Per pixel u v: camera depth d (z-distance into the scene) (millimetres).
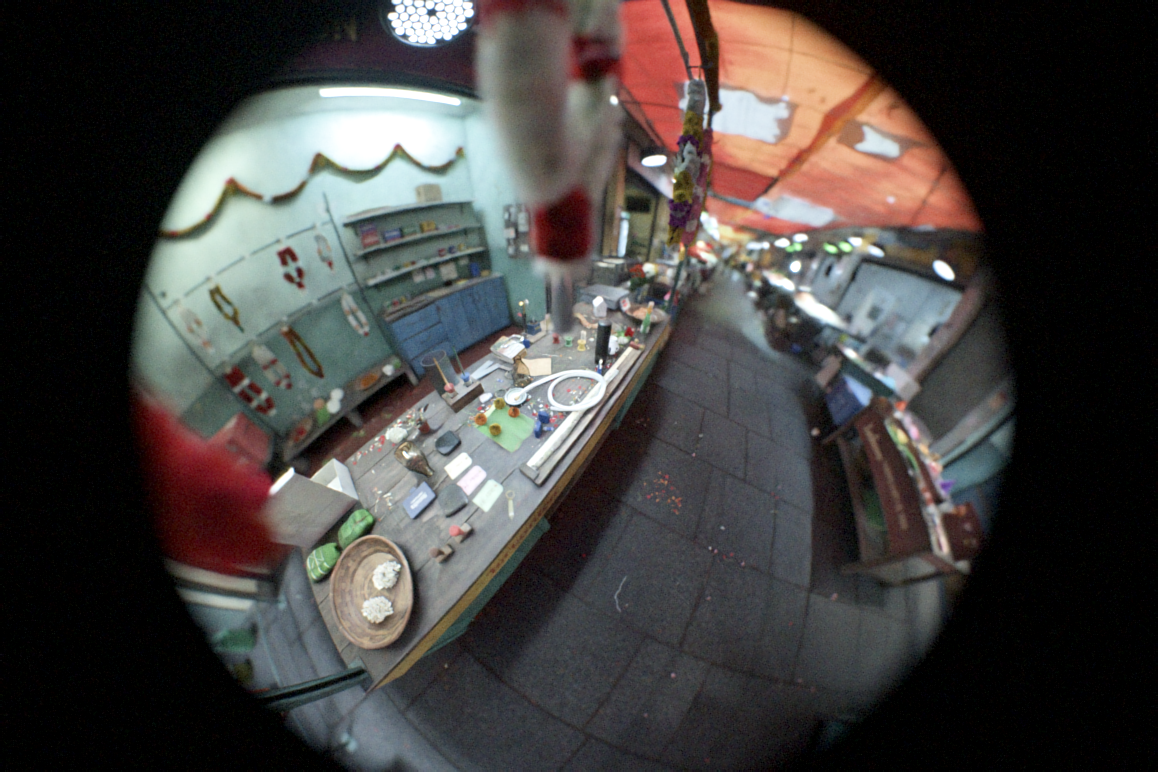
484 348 2451
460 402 804
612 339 1056
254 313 592
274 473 945
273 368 854
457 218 1791
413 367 1861
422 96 548
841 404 1292
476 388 853
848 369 1314
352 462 592
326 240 807
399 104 557
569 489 1153
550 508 1068
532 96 65
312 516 337
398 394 1849
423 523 489
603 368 1040
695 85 189
